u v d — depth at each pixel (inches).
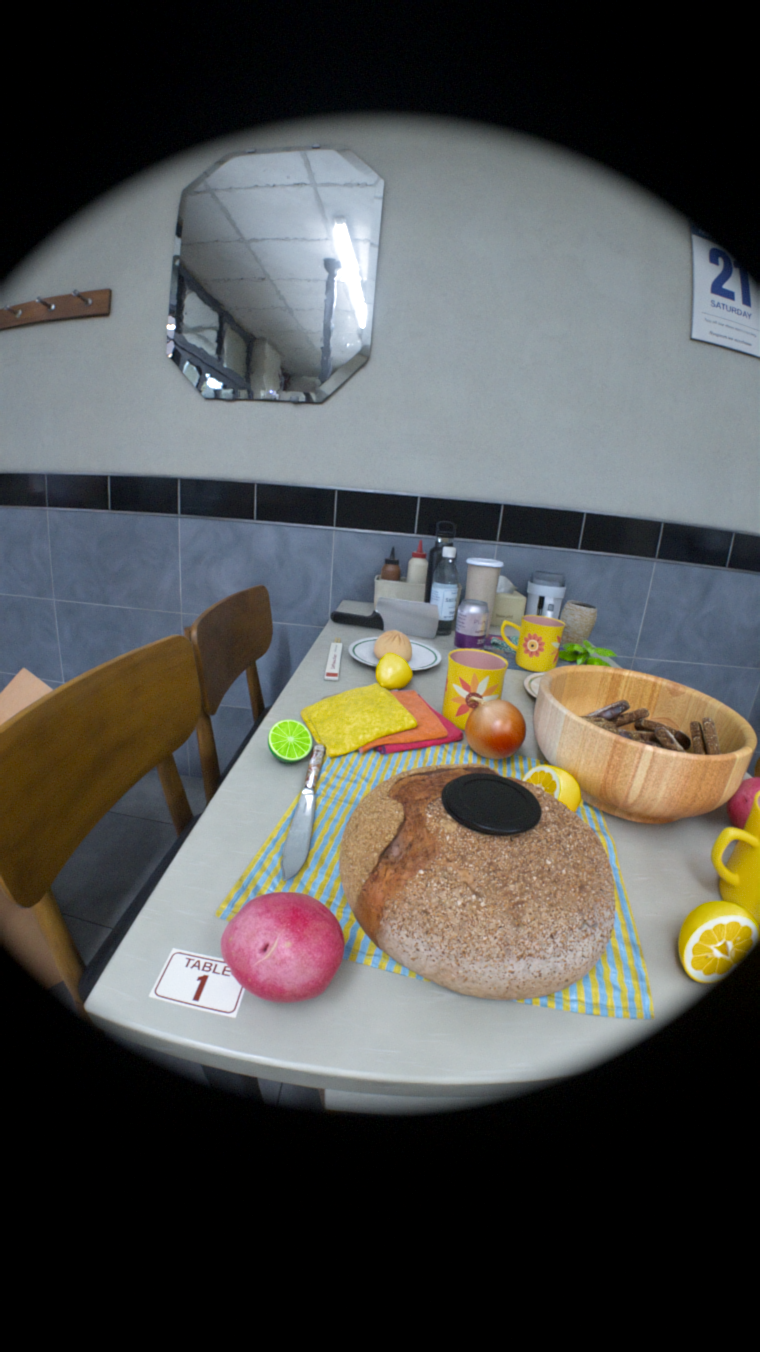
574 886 10.99
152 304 47.27
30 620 58.25
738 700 54.30
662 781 15.52
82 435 51.66
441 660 35.84
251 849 15.08
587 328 45.16
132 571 55.36
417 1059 8.79
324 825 16.61
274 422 50.02
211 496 52.32
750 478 47.64
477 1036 9.40
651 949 11.74
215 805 17.10
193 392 49.67
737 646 52.51
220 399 49.71
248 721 59.62
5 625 58.78
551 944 9.94
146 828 51.60
